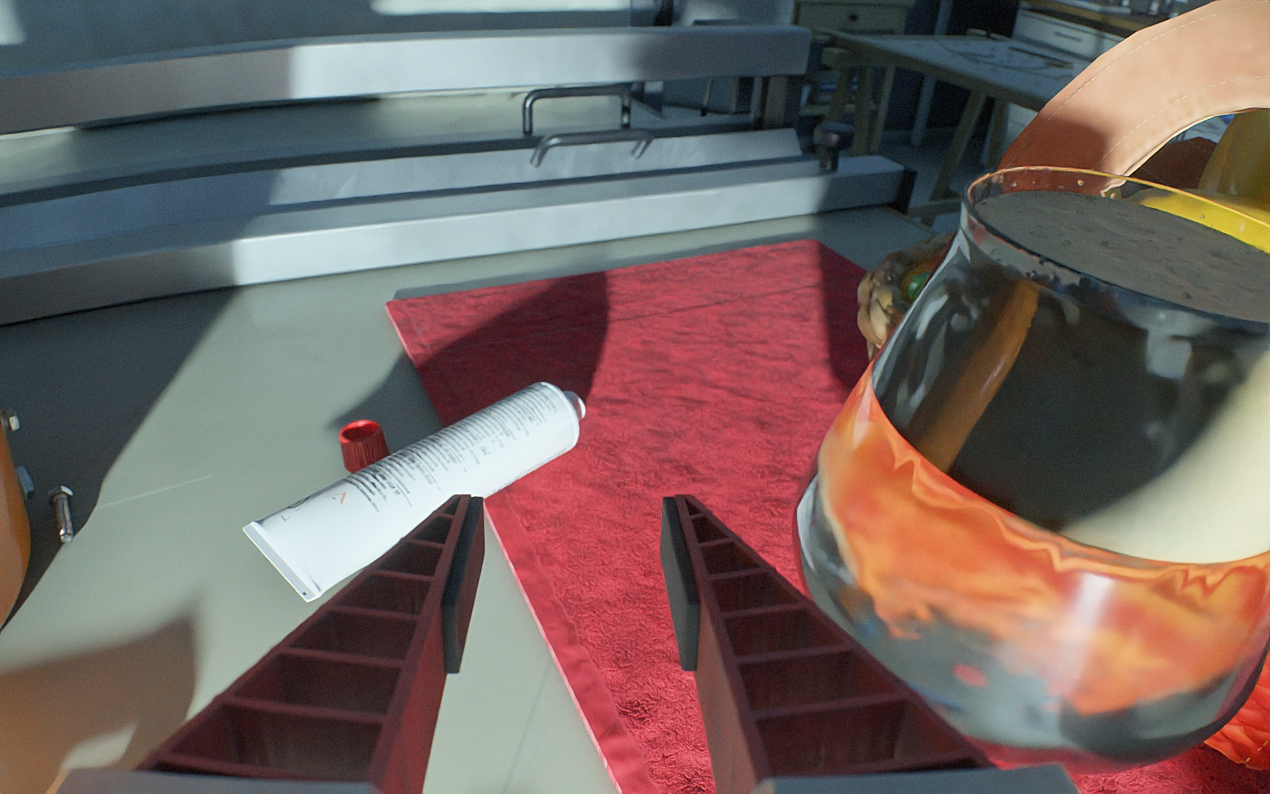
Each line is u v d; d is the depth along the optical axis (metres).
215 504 0.346
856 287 0.559
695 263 0.580
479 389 0.424
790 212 0.676
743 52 0.724
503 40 0.630
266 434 0.390
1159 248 0.130
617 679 0.277
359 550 0.293
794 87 0.765
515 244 0.583
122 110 0.539
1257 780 0.251
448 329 0.478
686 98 2.726
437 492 0.315
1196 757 0.257
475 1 0.882
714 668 0.097
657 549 0.331
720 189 0.635
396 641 0.100
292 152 0.662
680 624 0.113
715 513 0.352
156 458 0.369
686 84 2.712
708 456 0.386
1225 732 0.227
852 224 0.675
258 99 0.577
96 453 0.369
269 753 0.084
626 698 0.271
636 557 0.327
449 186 0.612
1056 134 0.234
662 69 0.699
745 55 0.726
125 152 0.757
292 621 0.296
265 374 0.434
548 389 0.360
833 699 0.097
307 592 0.280
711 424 0.409
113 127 0.829
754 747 0.079
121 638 0.282
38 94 0.508
